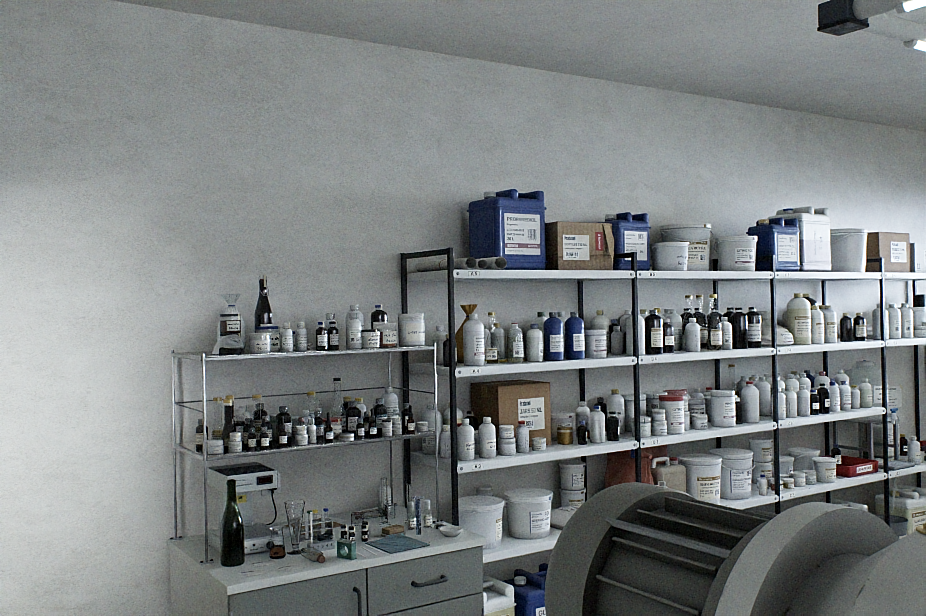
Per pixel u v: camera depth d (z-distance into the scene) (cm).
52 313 336.1
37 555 332.1
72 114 341.0
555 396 466.7
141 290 353.9
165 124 359.9
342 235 401.7
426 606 336.1
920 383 651.3
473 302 439.6
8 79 329.2
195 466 364.4
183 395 362.2
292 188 389.1
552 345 416.5
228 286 373.0
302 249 391.2
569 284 473.0
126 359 350.4
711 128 534.4
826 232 524.2
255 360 378.8
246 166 378.0
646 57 445.3
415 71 423.6
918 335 585.9
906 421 640.8
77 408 340.4
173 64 362.0
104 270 346.4
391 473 408.4
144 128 355.4
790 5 370.7
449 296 379.9
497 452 410.5
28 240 332.1
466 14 374.3
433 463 397.2
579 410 452.0
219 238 371.2
